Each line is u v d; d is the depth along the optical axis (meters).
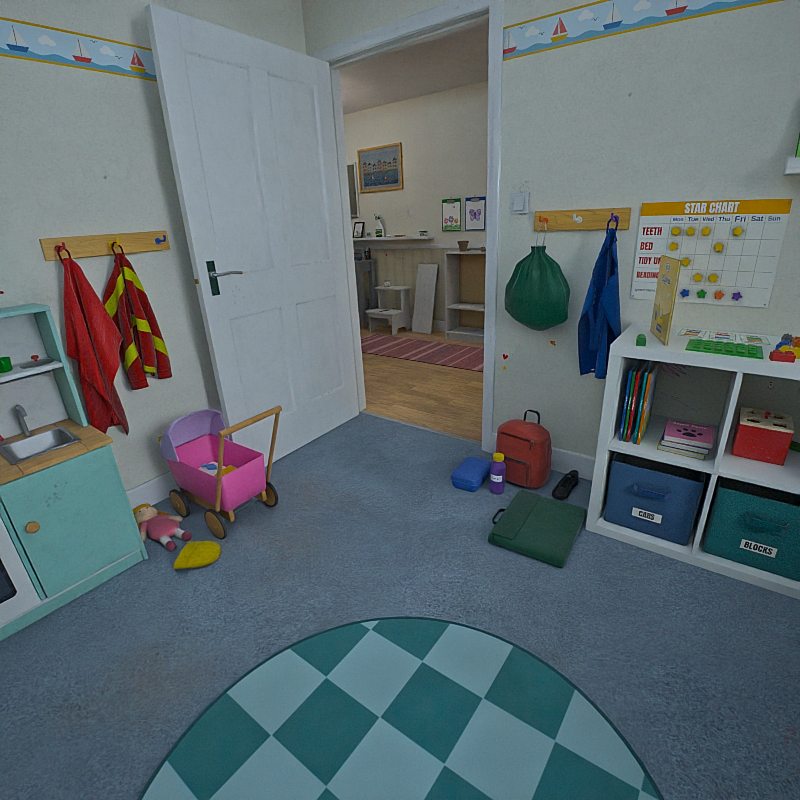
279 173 2.098
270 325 2.221
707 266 1.561
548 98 1.690
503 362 2.191
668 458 1.501
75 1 1.470
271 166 2.050
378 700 1.158
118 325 1.784
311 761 1.022
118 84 1.636
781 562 1.412
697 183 1.503
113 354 1.685
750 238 1.460
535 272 1.824
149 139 1.767
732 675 1.163
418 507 1.970
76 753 1.046
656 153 1.545
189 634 1.381
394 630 1.365
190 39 1.637
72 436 1.534
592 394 1.976
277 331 2.266
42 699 1.179
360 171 5.041
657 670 1.196
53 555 1.428
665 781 0.945
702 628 1.310
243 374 2.145
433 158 4.477
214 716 1.129
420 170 4.607
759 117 1.346
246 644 1.342
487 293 2.110
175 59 1.608
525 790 0.946
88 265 1.684
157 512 1.966
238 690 1.196
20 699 1.177
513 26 1.674
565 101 1.659
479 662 1.249
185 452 1.999
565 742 1.035
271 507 2.017
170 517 1.931
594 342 1.785
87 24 1.514
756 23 1.273
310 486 2.169
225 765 1.017
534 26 1.632
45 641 1.361
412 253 5.003
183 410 2.121
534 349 2.072
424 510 1.948
